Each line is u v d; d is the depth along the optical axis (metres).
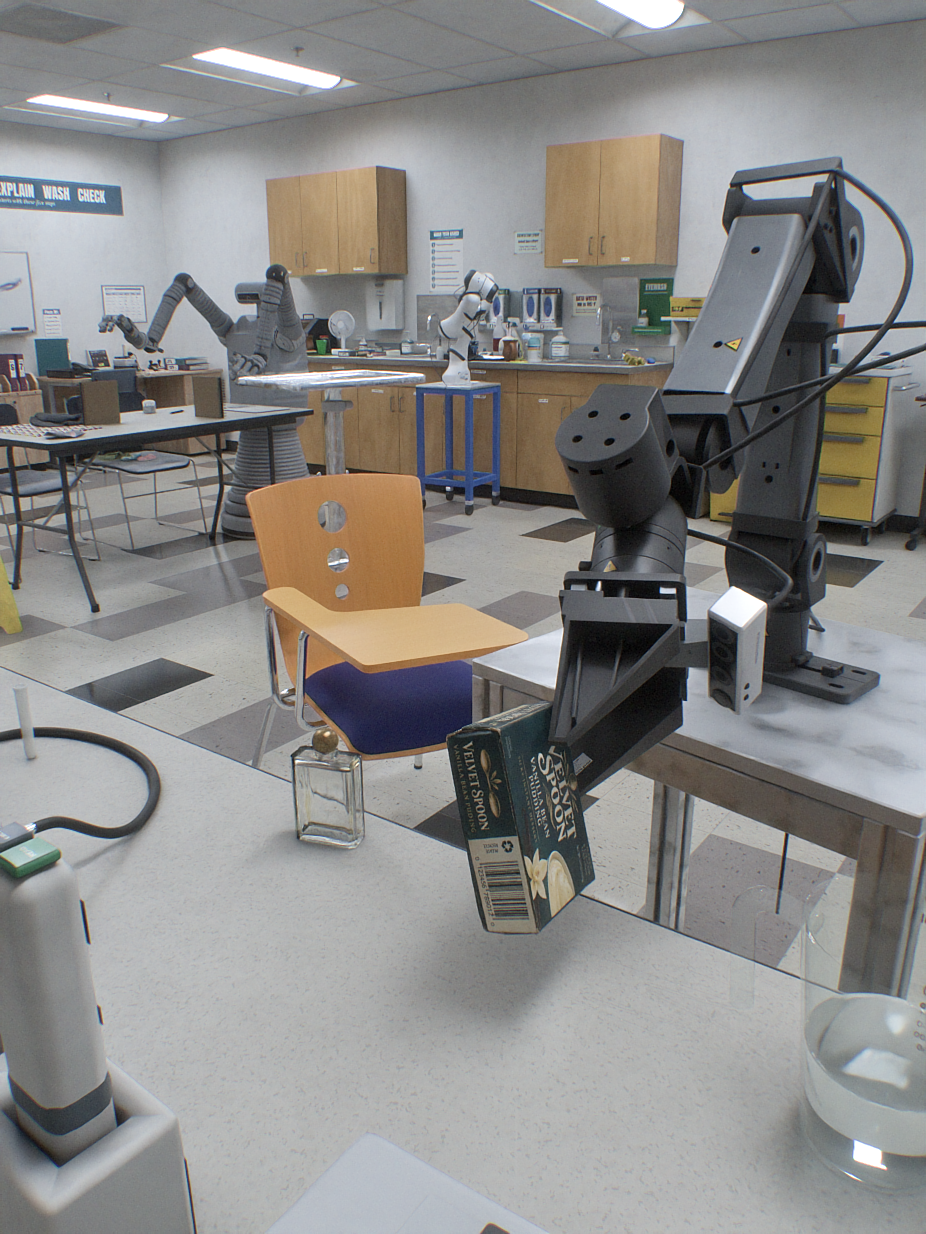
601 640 0.568
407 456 6.750
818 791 0.702
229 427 4.548
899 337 5.223
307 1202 0.305
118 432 4.044
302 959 0.569
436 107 6.588
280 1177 0.422
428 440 6.605
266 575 2.184
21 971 0.297
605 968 0.560
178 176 8.270
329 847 0.689
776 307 0.663
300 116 7.313
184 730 2.938
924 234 5.021
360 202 6.772
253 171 7.738
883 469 5.006
